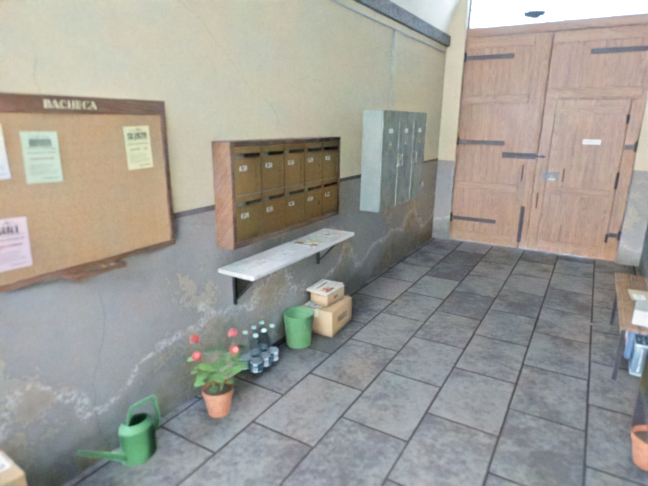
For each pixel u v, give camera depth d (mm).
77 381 2211
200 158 2689
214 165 2771
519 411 2830
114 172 2202
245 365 2623
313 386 3069
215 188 2810
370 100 4525
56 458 2175
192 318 2825
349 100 4153
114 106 2139
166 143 2428
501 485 2250
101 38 2066
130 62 2208
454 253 6218
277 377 3169
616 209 5769
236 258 3105
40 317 2011
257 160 2924
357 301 4522
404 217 5868
